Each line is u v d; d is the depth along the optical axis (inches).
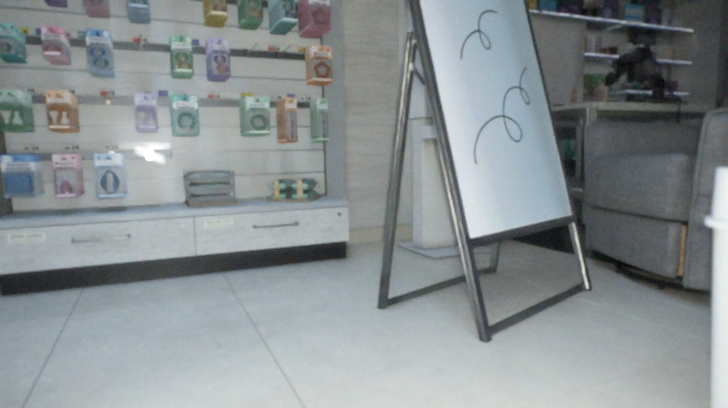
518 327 51.98
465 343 47.94
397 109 102.63
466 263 48.86
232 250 77.90
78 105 78.42
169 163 84.77
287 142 84.20
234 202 80.76
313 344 48.44
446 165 49.48
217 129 87.38
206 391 39.22
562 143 176.74
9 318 58.19
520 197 57.34
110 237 70.66
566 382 39.54
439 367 42.74
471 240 49.27
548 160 63.77
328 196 93.27
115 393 39.18
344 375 41.56
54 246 67.96
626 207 66.97
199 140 86.36
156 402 37.62
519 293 64.25
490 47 59.06
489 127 55.61
